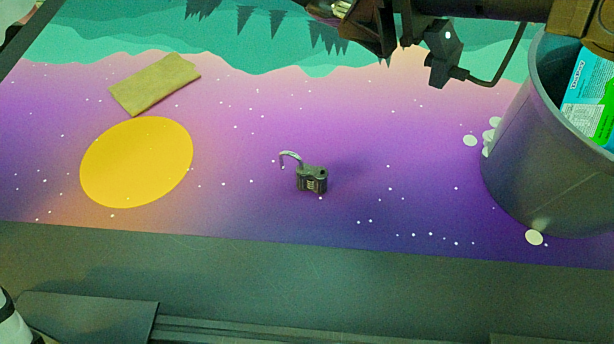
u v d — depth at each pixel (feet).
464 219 1.800
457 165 1.980
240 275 1.647
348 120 2.158
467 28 2.649
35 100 2.244
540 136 1.393
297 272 1.655
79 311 1.451
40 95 2.267
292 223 1.787
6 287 1.617
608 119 1.491
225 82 2.335
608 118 1.491
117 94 2.205
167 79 2.284
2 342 0.918
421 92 2.288
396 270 1.661
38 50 2.505
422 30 0.967
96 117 2.168
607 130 1.488
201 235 1.751
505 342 1.390
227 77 2.361
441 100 2.249
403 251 1.708
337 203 1.849
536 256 1.696
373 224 1.784
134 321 1.430
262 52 2.499
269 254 1.702
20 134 2.095
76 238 1.746
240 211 1.823
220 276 1.644
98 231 1.766
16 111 2.193
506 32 2.623
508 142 1.623
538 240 1.728
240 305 1.575
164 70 2.349
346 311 1.561
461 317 1.549
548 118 1.304
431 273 1.653
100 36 2.591
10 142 2.063
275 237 1.746
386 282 1.630
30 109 2.202
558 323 1.537
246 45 2.540
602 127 1.507
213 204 1.844
